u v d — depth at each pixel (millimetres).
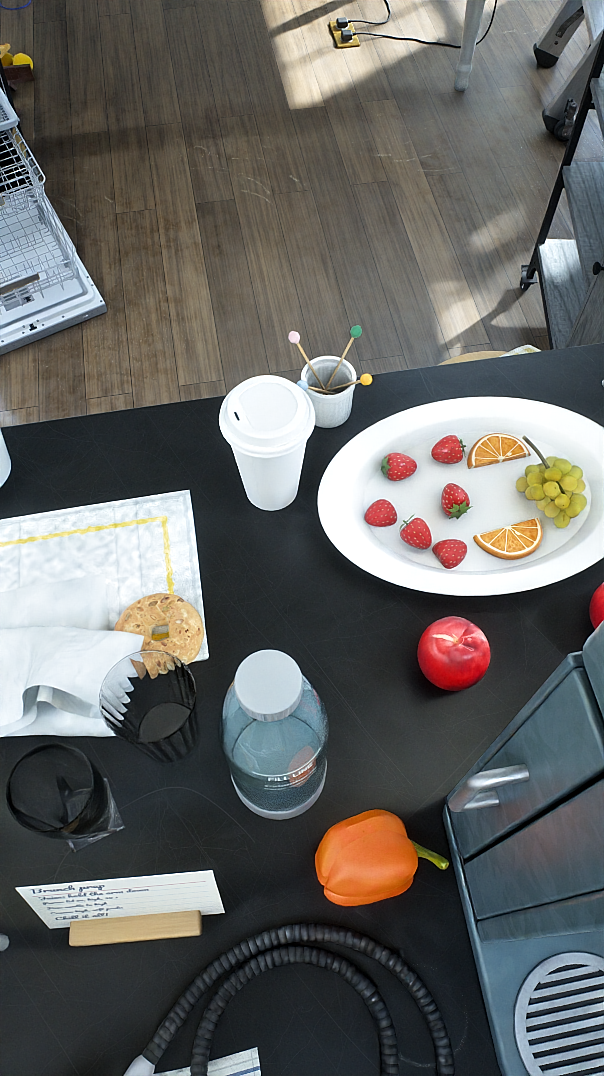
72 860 702
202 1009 647
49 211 2137
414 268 2340
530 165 2567
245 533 862
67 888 603
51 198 2497
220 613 817
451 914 681
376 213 2456
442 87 2772
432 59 2855
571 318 1989
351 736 755
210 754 747
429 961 663
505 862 537
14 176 2349
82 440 922
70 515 869
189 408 943
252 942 658
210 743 752
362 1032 639
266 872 697
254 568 841
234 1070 625
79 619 801
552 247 2112
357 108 2714
